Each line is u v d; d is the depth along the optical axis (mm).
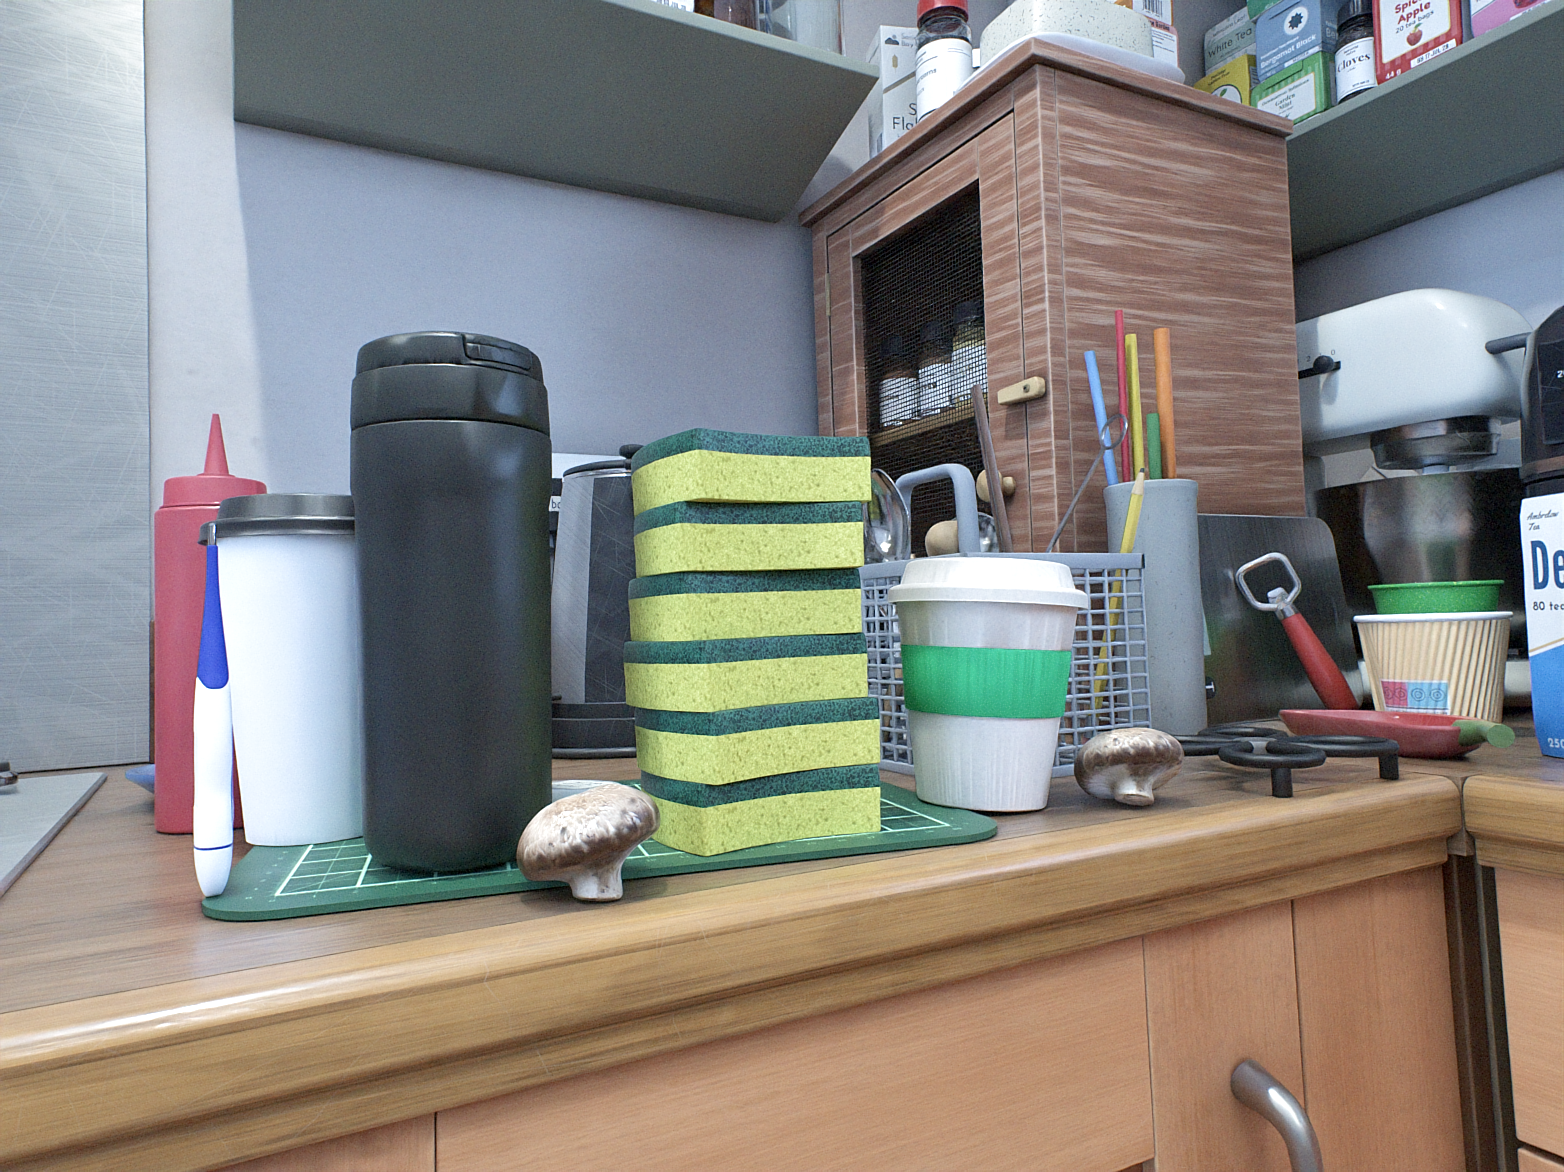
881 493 622
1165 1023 443
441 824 356
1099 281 801
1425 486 856
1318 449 1037
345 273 874
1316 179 1108
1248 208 893
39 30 779
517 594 373
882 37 974
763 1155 348
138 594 786
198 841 342
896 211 948
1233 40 1164
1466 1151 572
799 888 345
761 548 404
